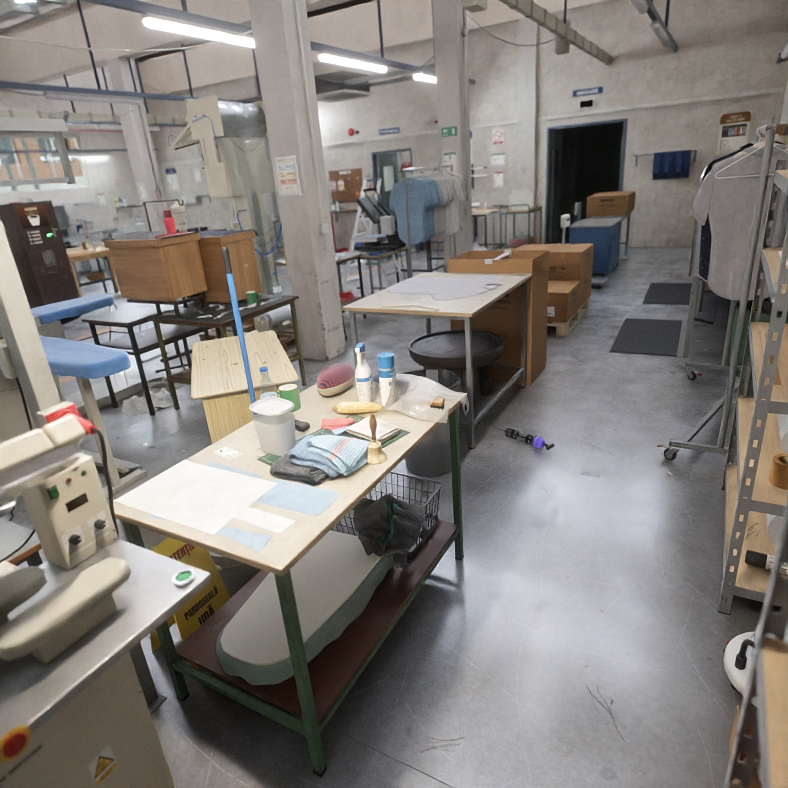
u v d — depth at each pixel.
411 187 6.505
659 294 6.893
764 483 2.050
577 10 9.495
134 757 1.387
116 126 12.074
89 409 3.246
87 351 3.154
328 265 5.356
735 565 2.075
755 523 2.438
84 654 1.150
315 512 1.574
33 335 1.488
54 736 1.194
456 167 7.791
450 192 6.916
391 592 2.140
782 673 0.892
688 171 9.435
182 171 15.123
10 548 1.675
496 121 10.774
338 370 2.399
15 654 1.066
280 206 5.126
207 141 5.241
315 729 1.641
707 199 2.890
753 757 1.065
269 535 1.490
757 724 1.035
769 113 8.772
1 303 1.420
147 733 1.414
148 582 1.345
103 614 1.234
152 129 12.841
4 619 1.206
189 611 2.105
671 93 9.285
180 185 15.344
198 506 1.653
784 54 7.001
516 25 10.017
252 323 6.608
